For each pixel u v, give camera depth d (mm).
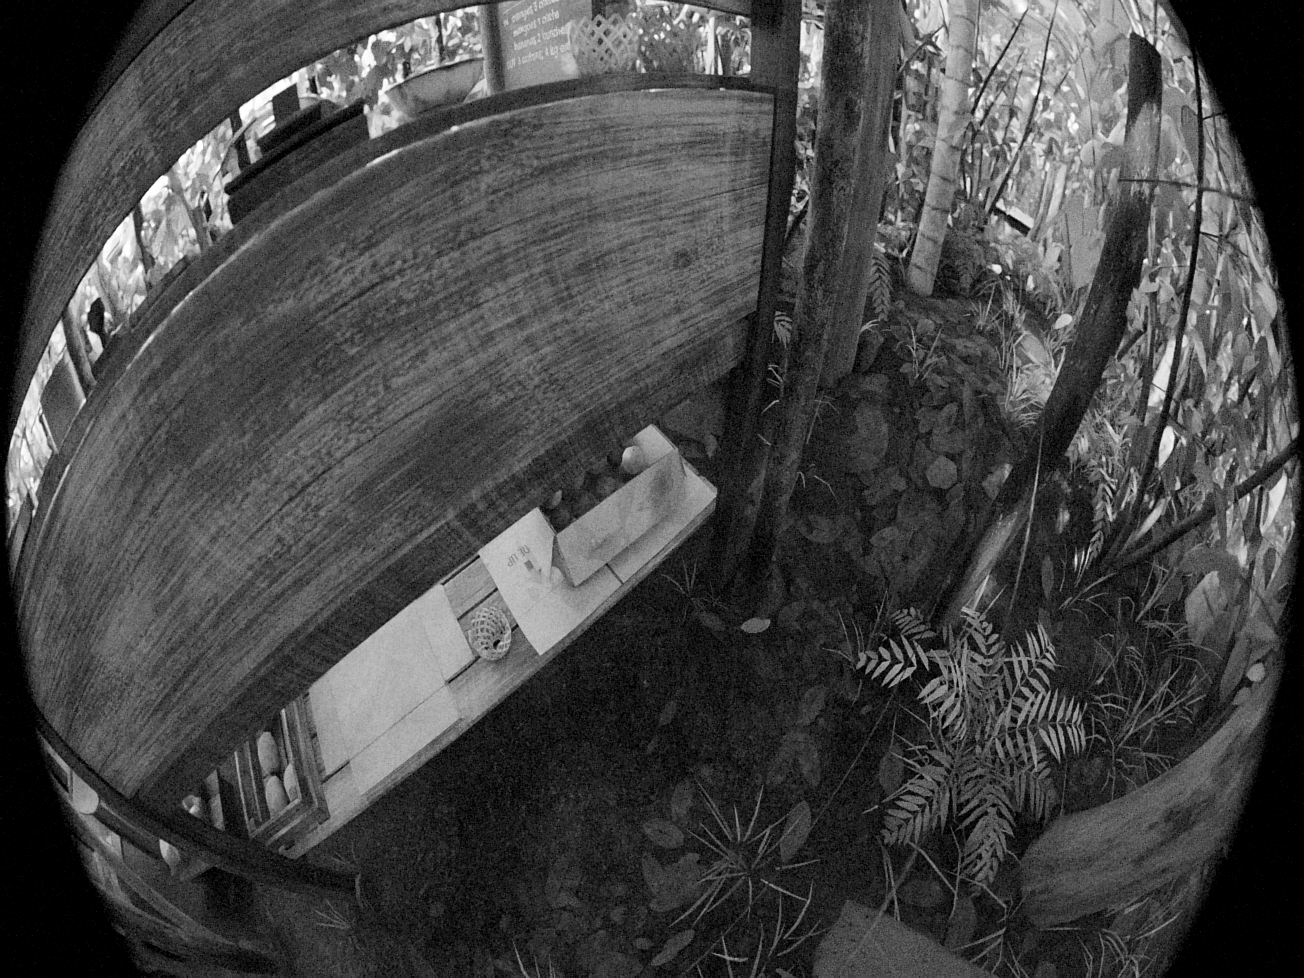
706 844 867
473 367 405
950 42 944
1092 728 605
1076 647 745
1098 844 284
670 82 429
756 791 939
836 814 854
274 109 176
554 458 572
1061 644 784
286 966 425
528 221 366
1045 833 497
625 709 1090
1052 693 755
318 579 359
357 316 289
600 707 1093
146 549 165
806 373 806
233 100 124
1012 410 1151
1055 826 482
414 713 796
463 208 314
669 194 466
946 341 1450
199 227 1303
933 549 1151
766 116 494
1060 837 423
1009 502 614
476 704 830
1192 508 693
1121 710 558
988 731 746
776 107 491
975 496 1102
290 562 323
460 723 801
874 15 667
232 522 253
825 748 990
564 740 1035
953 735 786
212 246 175
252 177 193
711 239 555
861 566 1258
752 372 804
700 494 1173
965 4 757
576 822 903
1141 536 594
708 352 705
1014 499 599
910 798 710
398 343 331
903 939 300
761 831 876
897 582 1185
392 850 792
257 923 468
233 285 184
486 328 394
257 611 303
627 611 1271
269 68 137
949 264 1881
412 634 915
